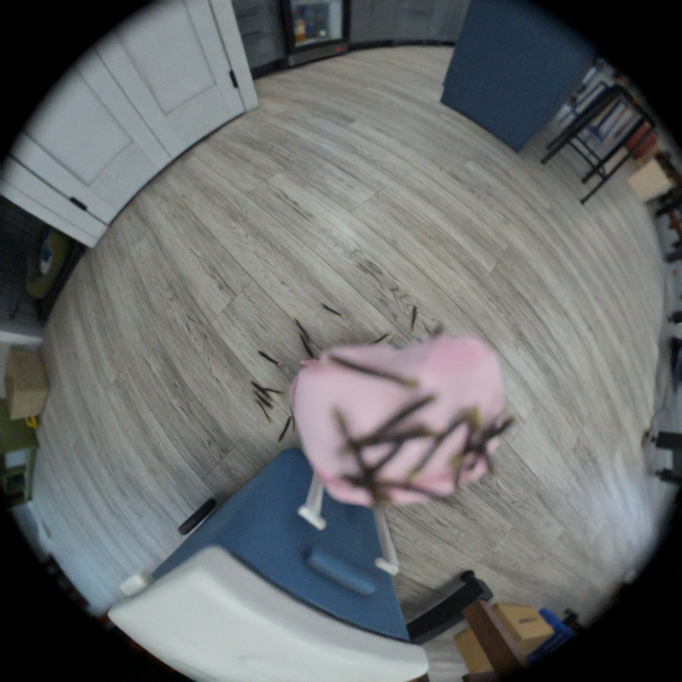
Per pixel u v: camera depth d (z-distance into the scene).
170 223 0.585
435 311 0.544
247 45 0.536
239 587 0.096
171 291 0.542
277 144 0.650
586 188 0.718
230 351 0.517
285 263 0.559
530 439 0.485
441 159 0.652
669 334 0.577
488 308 0.550
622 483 0.421
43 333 0.499
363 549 0.262
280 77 0.797
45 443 0.400
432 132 0.687
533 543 0.409
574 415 0.495
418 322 0.538
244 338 0.523
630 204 0.790
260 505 0.221
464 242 0.584
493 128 0.689
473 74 0.505
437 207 0.604
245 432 0.483
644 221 0.782
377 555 0.266
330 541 0.237
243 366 0.511
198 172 0.629
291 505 0.259
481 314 0.546
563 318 0.554
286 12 0.406
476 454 0.142
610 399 0.502
